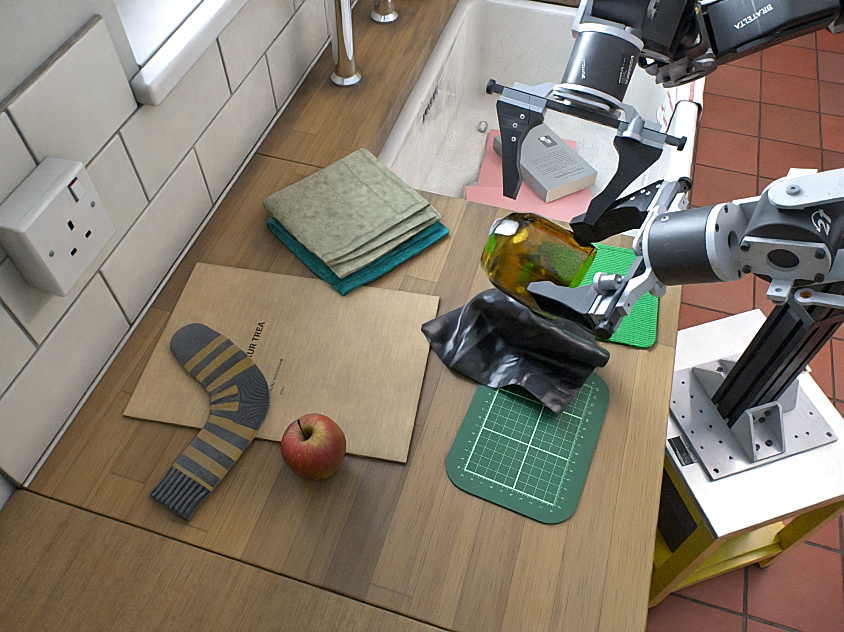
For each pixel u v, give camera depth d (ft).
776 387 3.536
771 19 2.400
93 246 2.069
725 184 7.289
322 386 2.409
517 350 2.494
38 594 2.014
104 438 2.309
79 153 2.088
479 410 2.362
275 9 3.045
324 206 2.810
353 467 2.247
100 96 2.116
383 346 2.509
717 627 4.711
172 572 2.050
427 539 2.108
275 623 1.966
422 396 2.403
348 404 2.367
